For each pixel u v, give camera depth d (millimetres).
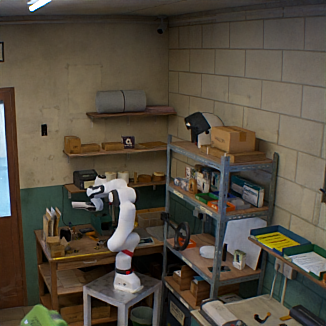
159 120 4259
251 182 2988
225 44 3189
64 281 3982
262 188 2872
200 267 3150
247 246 3158
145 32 3968
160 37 4016
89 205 3741
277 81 2698
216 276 2935
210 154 2966
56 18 3721
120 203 3132
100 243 3877
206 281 3251
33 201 4187
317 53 2311
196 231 3984
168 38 4037
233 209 2868
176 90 4039
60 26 3771
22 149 4017
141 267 4695
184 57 3812
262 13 2702
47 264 4319
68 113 4023
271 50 2702
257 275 3032
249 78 2978
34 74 3844
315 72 2355
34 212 4222
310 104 2439
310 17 2308
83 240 3993
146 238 3891
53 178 4170
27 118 3945
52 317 1483
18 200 4148
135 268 4396
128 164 4314
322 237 2467
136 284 3264
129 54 3995
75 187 4113
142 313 3958
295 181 2661
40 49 3791
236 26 3017
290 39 2509
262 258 2993
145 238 3890
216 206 2878
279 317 2724
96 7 3229
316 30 2283
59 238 4051
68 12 3572
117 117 4147
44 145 4056
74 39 3835
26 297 4465
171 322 3729
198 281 3231
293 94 2570
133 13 3722
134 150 4021
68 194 4253
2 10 3198
